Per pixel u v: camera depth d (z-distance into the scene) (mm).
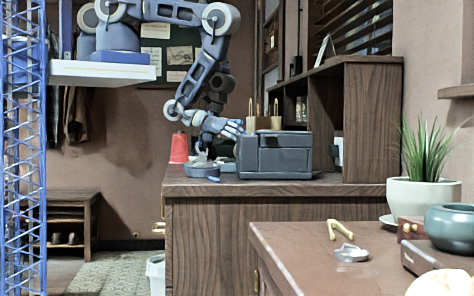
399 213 960
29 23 1611
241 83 4227
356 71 1381
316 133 1789
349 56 1372
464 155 1099
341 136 1710
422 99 1291
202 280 1373
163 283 2685
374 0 1773
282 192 1369
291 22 2822
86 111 3976
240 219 1375
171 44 4153
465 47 1112
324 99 1786
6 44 1593
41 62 1628
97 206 4144
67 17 1868
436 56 1221
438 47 1212
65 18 1865
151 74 1801
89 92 4033
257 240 938
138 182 4192
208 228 1368
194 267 1370
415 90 1329
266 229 981
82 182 4154
